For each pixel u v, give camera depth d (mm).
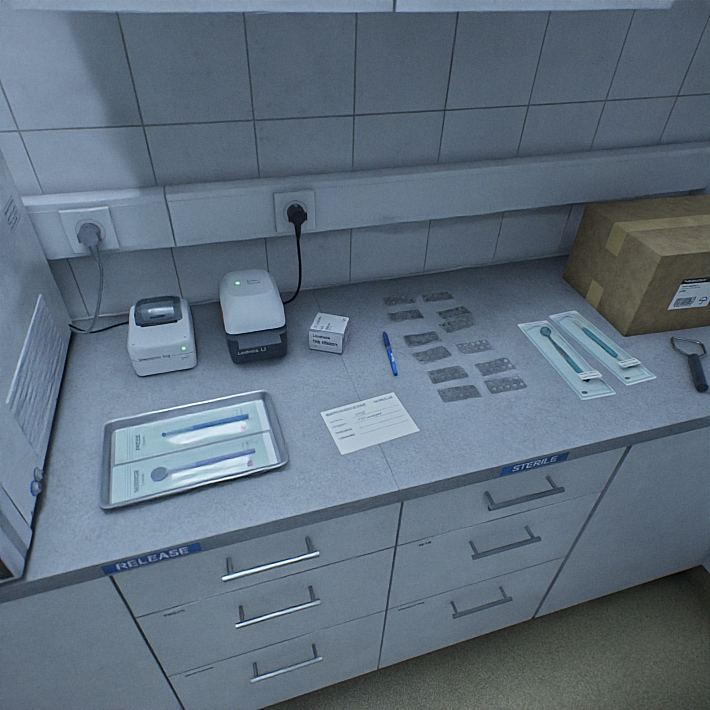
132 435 861
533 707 1363
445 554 1030
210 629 937
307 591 956
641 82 1162
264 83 939
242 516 752
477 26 986
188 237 1027
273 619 986
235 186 1004
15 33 798
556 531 1118
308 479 806
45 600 740
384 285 1264
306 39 916
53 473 803
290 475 811
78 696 945
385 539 921
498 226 1294
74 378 973
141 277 1101
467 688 1392
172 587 815
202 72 901
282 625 1013
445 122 1085
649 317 1099
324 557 897
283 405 931
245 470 812
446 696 1376
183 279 1132
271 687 1193
